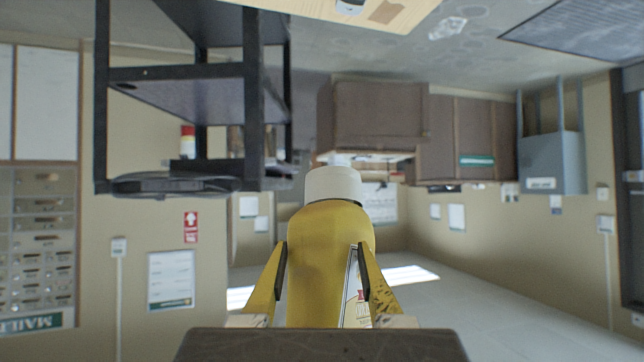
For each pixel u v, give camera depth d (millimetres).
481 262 3616
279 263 132
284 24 1303
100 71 844
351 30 1683
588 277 2485
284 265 138
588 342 2179
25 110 1627
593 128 2443
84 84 1723
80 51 1719
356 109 2222
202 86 917
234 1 430
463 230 3908
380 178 5121
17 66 1623
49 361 1620
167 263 1828
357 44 1852
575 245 2581
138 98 1021
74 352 1659
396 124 2236
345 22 490
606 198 2330
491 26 1663
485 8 1490
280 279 125
